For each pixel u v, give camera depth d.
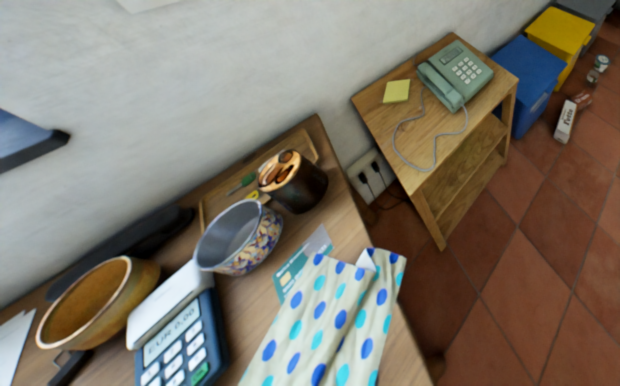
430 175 0.545
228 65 0.471
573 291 0.826
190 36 0.415
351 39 0.654
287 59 0.550
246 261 0.384
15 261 0.361
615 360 0.711
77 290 0.338
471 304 0.804
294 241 0.429
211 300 0.357
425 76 0.731
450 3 0.914
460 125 0.639
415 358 0.327
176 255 0.414
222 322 0.349
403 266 0.411
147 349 0.316
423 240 0.938
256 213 0.450
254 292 0.378
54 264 0.395
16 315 0.354
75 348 0.308
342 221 0.452
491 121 0.942
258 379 0.313
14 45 0.297
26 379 0.308
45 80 0.323
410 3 0.764
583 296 0.816
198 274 0.369
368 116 0.664
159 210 0.479
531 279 0.850
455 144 0.597
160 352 0.314
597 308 0.794
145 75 0.392
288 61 0.553
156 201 0.469
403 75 0.786
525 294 0.821
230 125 0.515
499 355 0.720
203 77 0.449
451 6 0.926
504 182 1.102
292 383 0.306
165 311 0.336
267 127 0.576
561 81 1.440
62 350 0.327
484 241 0.935
